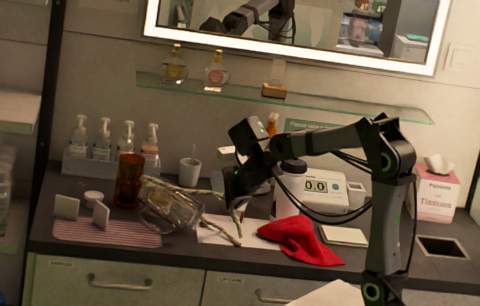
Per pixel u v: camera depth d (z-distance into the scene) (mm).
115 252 2101
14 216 2433
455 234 2538
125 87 2487
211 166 2594
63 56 2436
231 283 2170
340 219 2493
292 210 2357
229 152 2079
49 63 2392
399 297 1791
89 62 2451
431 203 2575
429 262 2332
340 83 2568
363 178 2671
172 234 2220
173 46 2470
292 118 2582
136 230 2198
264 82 2537
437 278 2251
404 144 1815
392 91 2598
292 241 2244
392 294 1849
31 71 2437
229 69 2511
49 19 2401
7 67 2425
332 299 2032
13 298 2638
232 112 2551
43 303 2119
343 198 2537
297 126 2591
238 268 2158
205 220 2297
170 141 2553
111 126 2516
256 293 2185
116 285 2088
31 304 2115
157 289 2148
